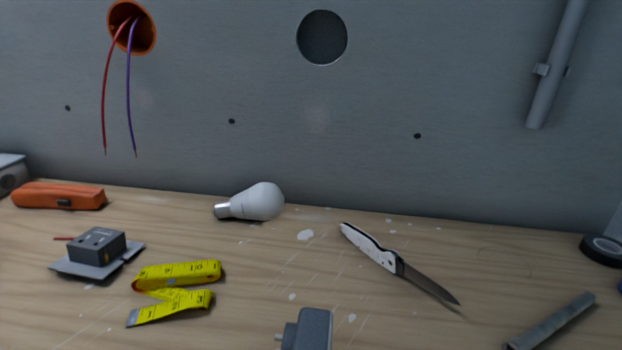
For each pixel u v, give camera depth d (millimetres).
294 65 434
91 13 438
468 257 426
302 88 447
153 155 525
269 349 301
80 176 562
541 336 309
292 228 467
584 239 445
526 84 409
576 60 390
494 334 325
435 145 459
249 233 453
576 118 419
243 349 300
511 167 459
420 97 432
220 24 423
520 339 300
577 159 442
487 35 391
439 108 435
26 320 318
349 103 448
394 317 338
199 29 429
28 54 475
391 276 390
